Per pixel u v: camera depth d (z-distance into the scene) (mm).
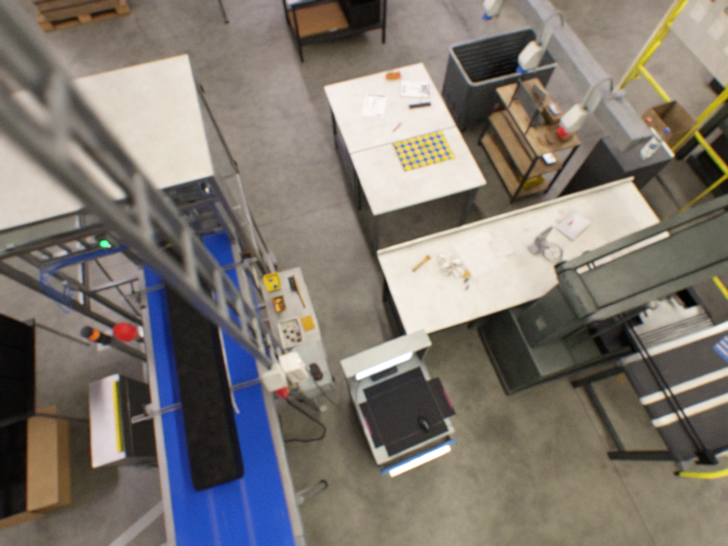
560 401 3677
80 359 3890
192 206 2309
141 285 2734
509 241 3264
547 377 3450
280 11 5848
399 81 4100
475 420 3623
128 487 3451
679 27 4073
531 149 3849
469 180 3612
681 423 2633
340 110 3958
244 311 1705
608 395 3692
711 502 3347
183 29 5725
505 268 3171
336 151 4834
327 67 5389
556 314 2581
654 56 5384
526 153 4208
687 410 2730
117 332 2372
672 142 4222
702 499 3356
